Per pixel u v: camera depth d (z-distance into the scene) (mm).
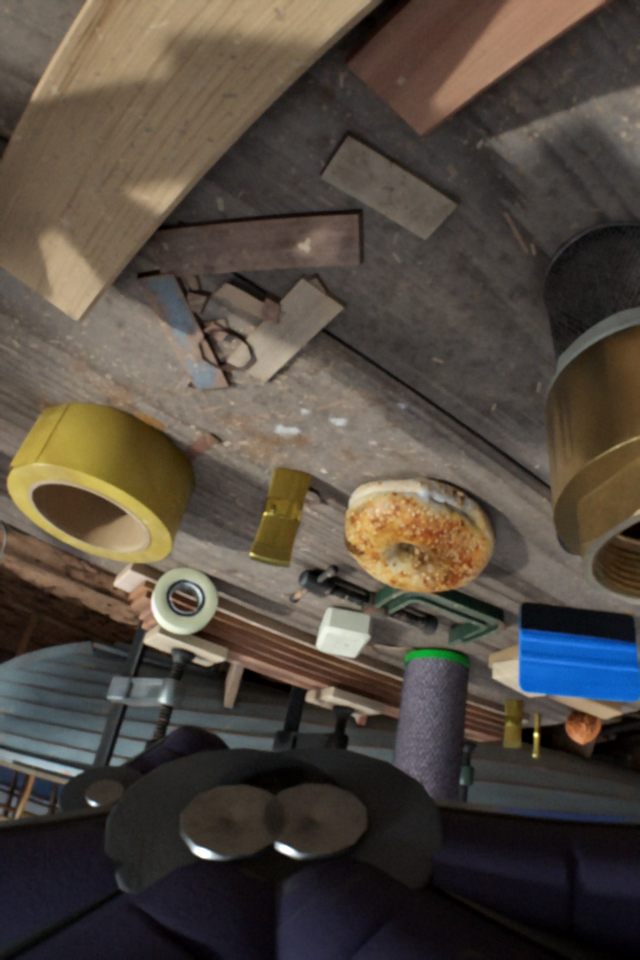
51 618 3656
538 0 107
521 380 237
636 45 120
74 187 163
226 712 2349
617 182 157
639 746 3071
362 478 319
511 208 174
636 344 125
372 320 227
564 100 140
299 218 190
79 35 121
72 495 357
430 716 481
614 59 126
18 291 243
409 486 297
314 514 360
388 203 179
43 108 140
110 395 297
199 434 312
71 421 297
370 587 436
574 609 406
